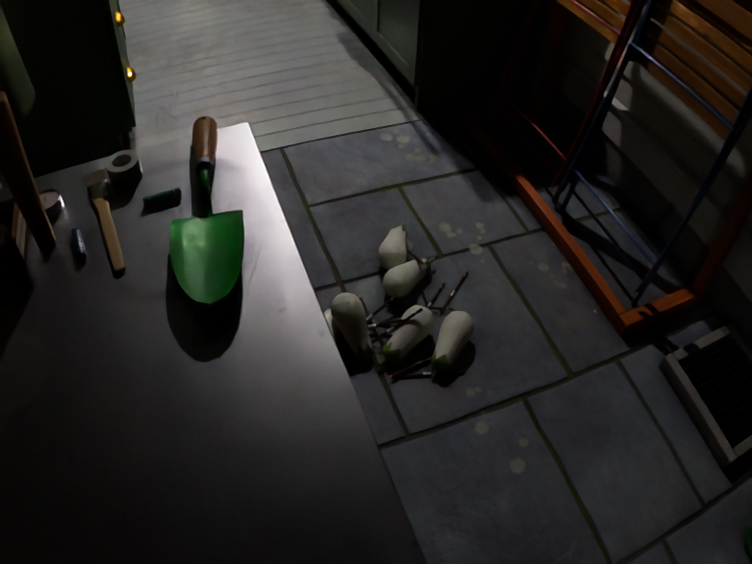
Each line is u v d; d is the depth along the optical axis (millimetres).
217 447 451
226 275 542
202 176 622
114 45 1660
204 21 2664
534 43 2023
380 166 1883
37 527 395
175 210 631
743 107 1034
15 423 456
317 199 1781
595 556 1063
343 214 1737
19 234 574
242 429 462
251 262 580
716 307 1491
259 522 410
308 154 1926
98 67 1691
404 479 1207
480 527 1128
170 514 412
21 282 564
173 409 473
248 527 408
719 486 1134
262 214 625
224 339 520
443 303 1518
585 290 1543
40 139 1787
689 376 1297
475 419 1299
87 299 549
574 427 1273
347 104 2126
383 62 2344
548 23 1947
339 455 448
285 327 529
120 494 420
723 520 1075
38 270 575
